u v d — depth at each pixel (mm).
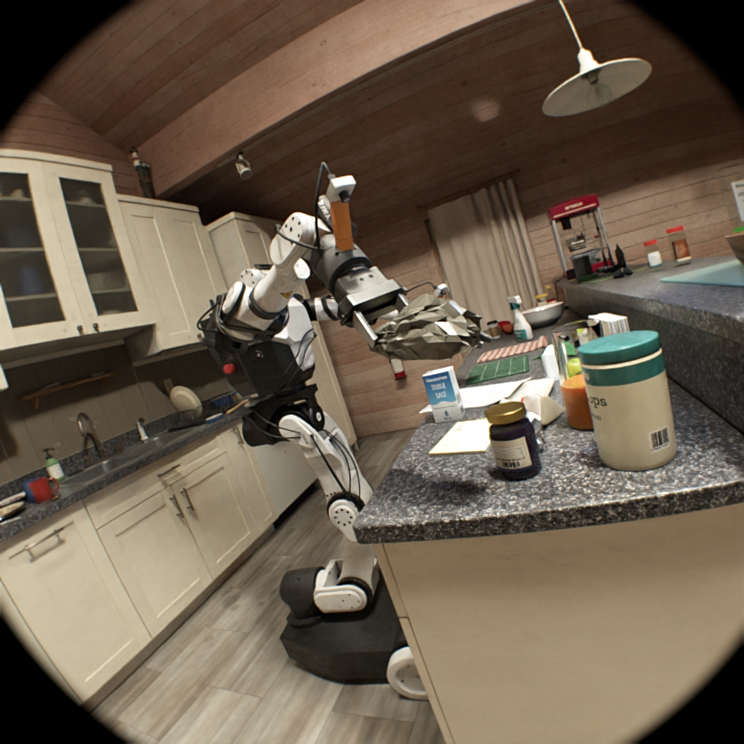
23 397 1828
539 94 2678
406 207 3654
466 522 562
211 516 2195
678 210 2922
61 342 1898
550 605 561
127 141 2704
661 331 822
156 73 2261
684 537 474
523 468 607
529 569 559
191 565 1990
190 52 2176
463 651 635
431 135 2990
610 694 563
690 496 451
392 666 1161
